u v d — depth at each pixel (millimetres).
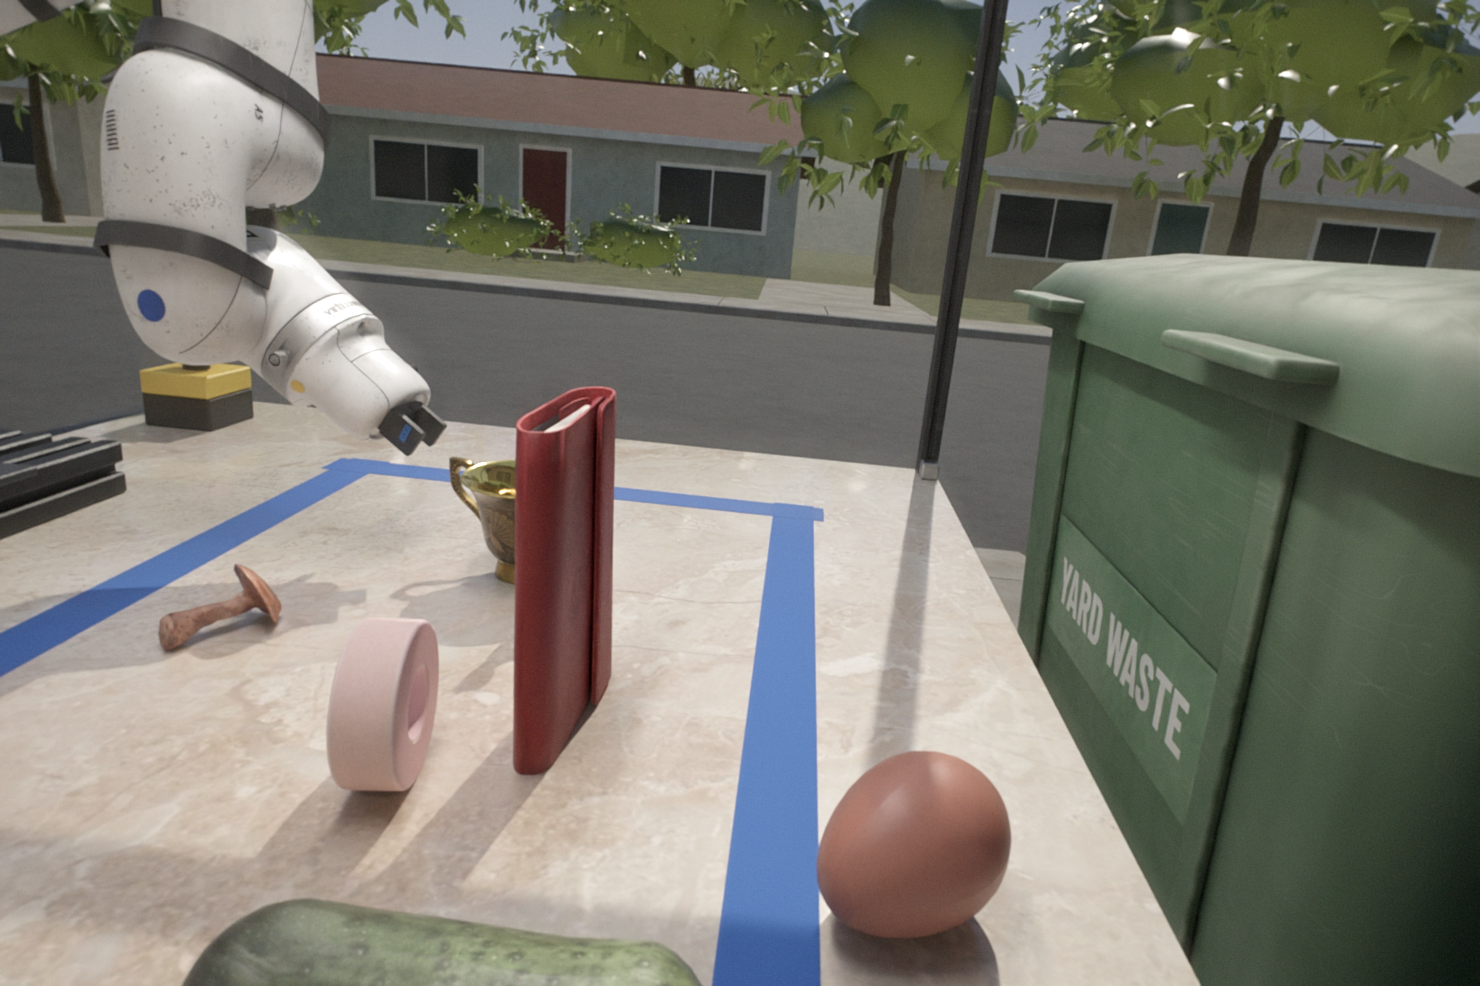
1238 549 494
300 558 569
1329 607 411
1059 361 829
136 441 783
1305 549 432
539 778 372
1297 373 381
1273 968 446
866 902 279
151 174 459
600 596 414
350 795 351
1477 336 333
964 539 724
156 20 461
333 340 531
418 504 689
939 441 902
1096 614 702
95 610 478
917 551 686
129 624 467
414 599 526
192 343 490
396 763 330
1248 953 465
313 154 536
